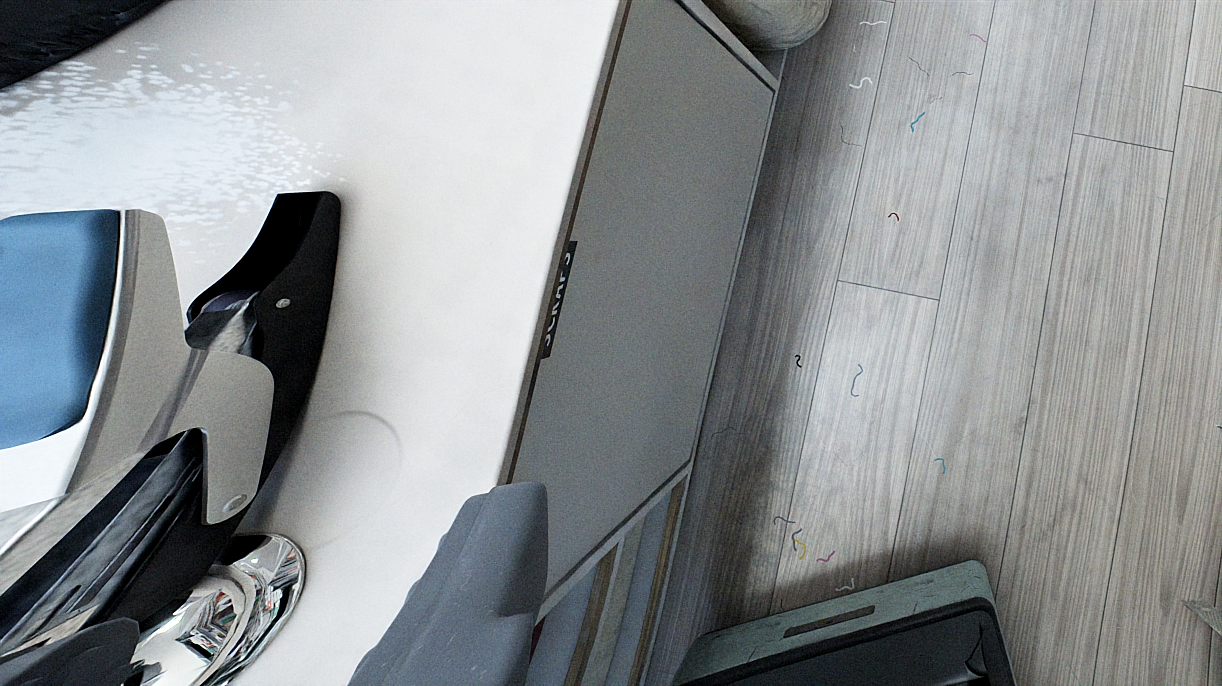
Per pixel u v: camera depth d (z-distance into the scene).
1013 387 1.143
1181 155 1.198
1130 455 1.130
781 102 1.206
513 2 0.369
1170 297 1.165
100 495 0.296
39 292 0.284
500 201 0.354
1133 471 1.126
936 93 1.210
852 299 1.161
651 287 0.755
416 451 0.337
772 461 1.125
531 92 0.362
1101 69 1.218
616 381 0.707
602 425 0.690
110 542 0.300
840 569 1.102
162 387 0.298
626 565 0.950
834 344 1.151
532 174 0.356
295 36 0.365
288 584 0.328
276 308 0.324
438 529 0.332
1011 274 1.168
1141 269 1.171
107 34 0.362
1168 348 1.154
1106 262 1.172
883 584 1.061
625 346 0.714
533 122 0.360
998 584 1.101
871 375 1.144
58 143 0.357
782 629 0.986
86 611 0.301
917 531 1.111
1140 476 1.125
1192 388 1.145
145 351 0.294
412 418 0.339
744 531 1.109
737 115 0.942
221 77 0.362
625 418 0.749
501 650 0.082
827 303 1.160
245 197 0.354
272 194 0.354
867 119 1.203
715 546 1.106
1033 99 1.210
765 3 0.911
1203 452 1.131
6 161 0.356
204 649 0.319
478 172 0.356
